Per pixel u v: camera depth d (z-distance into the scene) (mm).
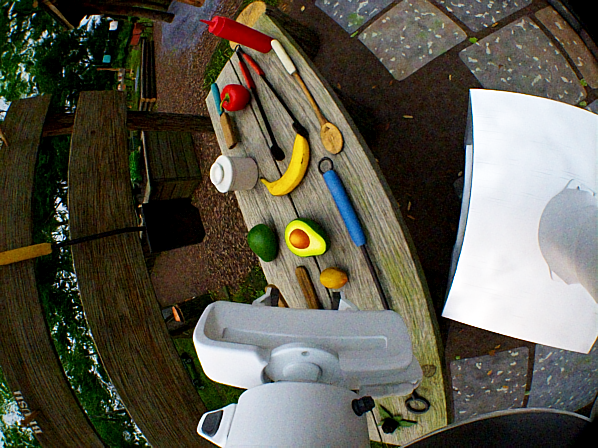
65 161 8195
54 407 157
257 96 504
